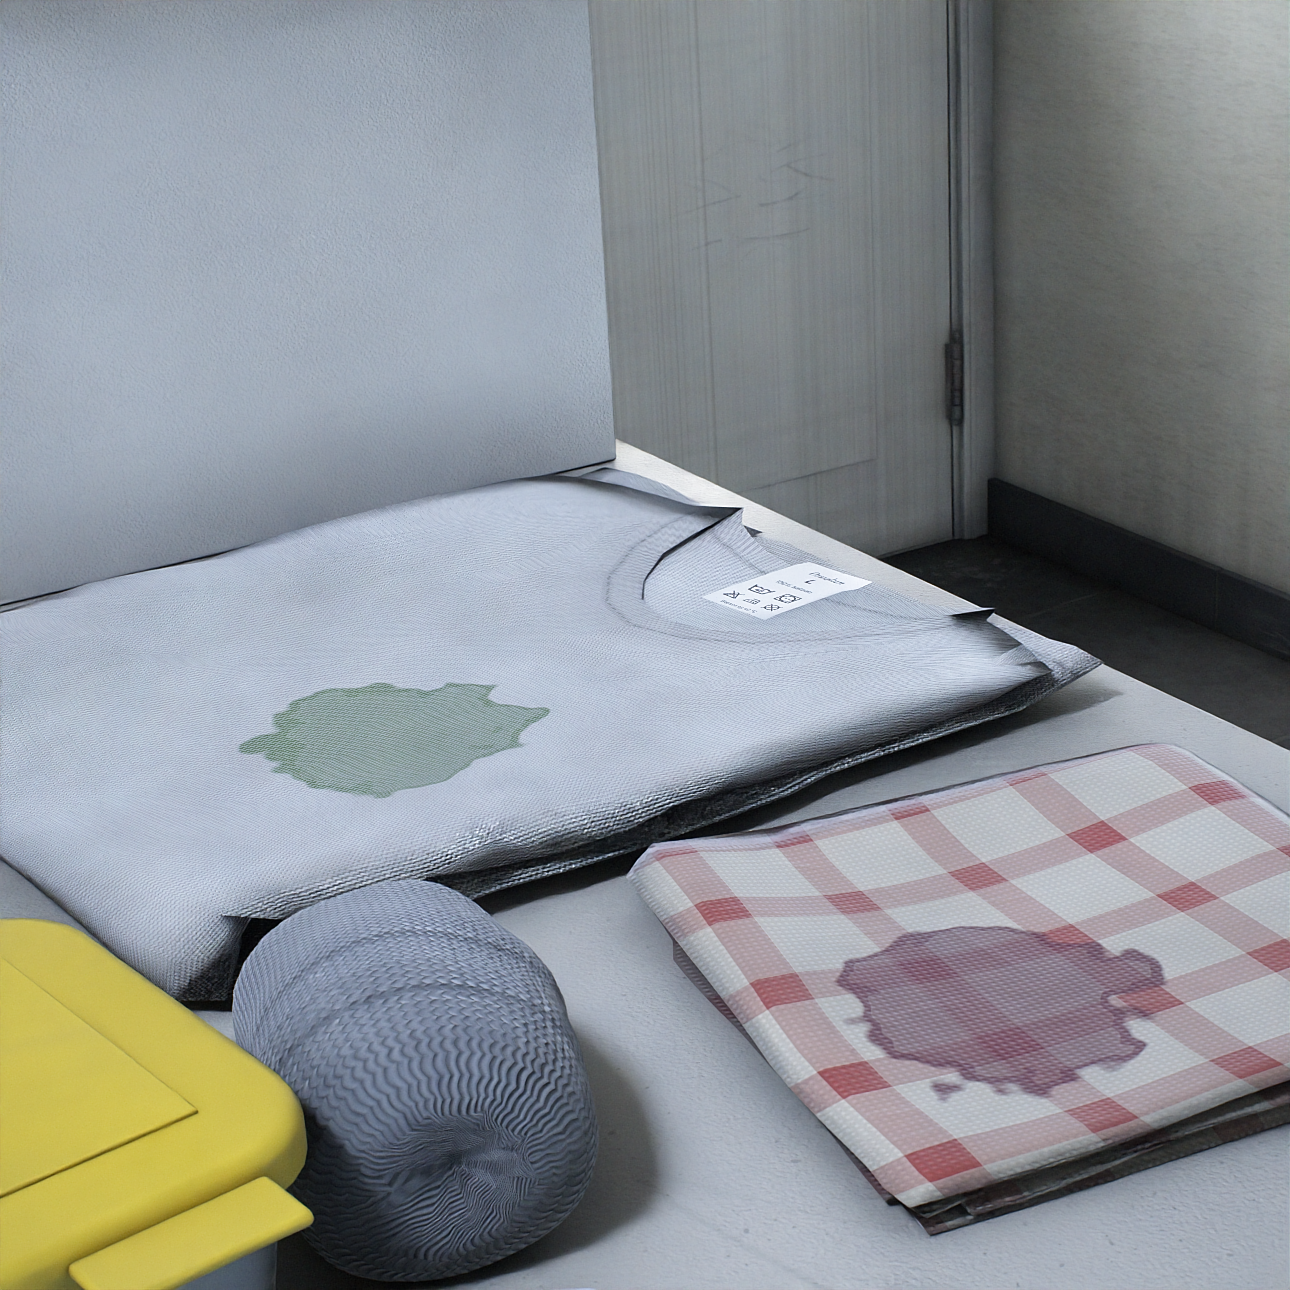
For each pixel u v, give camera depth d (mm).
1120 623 3159
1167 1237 498
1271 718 2881
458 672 750
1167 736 707
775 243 3166
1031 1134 516
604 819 641
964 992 571
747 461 3243
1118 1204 509
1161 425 3130
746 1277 494
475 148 887
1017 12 3177
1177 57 2954
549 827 636
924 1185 503
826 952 585
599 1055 571
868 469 3349
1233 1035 548
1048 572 3330
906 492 3393
